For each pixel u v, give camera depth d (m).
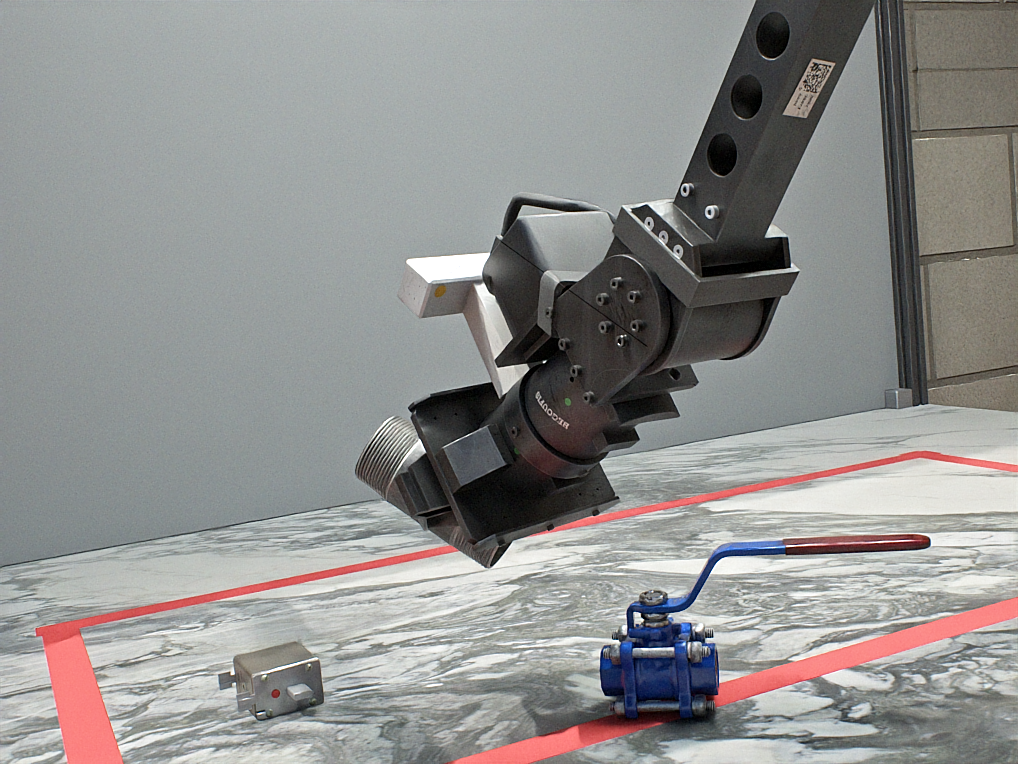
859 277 1.714
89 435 1.270
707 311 0.522
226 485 1.335
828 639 0.767
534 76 1.477
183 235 1.303
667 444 1.586
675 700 0.668
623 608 0.879
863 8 0.458
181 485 1.314
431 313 0.648
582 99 1.508
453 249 1.441
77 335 1.260
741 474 1.348
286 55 1.343
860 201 1.709
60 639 0.942
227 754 0.673
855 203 1.705
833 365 1.701
